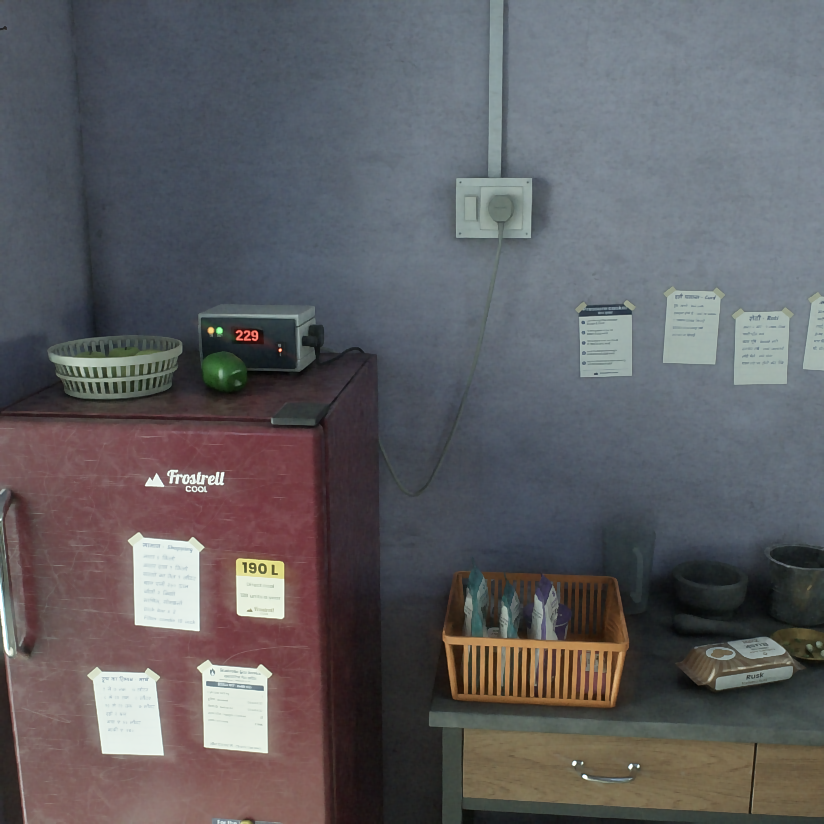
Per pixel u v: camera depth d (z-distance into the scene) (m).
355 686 1.929
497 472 2.222
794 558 2.152
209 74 2.092
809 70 1.965
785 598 2.057
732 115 2.000
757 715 1.736
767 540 2.190
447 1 2.008
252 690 1.658
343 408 1.740
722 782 1.773
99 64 2.111
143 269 2.202
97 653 1.674
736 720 1.721
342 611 1.772
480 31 2.015
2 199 1.829
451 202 2.099
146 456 1.583
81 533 1.626
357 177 2.107
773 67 1.971
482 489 2.235
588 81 2.014
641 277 2.091
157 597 1.637
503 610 1.797
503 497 2.233
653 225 2.064
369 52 2.047
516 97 2.037
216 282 2.192
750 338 2.094
